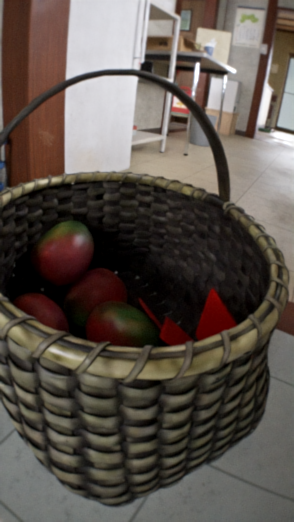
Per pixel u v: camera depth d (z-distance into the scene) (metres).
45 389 0.195
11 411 0.236
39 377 0.189
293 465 0.313
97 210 0.518
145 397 0.184
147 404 0.194
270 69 5.155
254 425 0.330
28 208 0.427
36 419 0.218
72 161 0.947
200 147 2.199
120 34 0.851
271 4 2.380
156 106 2.303
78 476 0.226
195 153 1.954
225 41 1.803
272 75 5.202
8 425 0.336
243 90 3.122
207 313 0.484
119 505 0.254
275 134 4.785
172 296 0.580
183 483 0.297
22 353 0.181
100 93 0.916
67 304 0.478
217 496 0.282
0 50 0.589
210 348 0.177
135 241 0.596
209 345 0.178
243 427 0.311
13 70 0.590
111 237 0.579
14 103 0.639
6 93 0.638
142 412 0.193
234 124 3.350
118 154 1.166
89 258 0.483
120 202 0.515
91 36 0.752
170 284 0.590
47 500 0.260
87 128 0.940
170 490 0.289
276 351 0.502
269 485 0.291
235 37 2.812
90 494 0.237
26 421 0.232
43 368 0.181
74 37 0.702
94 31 0.751
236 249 0.421
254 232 0.330
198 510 0.267
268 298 0.222
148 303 0.586
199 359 0.170
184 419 0.220
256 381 0.294
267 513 0.258
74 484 0.232
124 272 0.669
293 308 0.615
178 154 1.852
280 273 0.256
